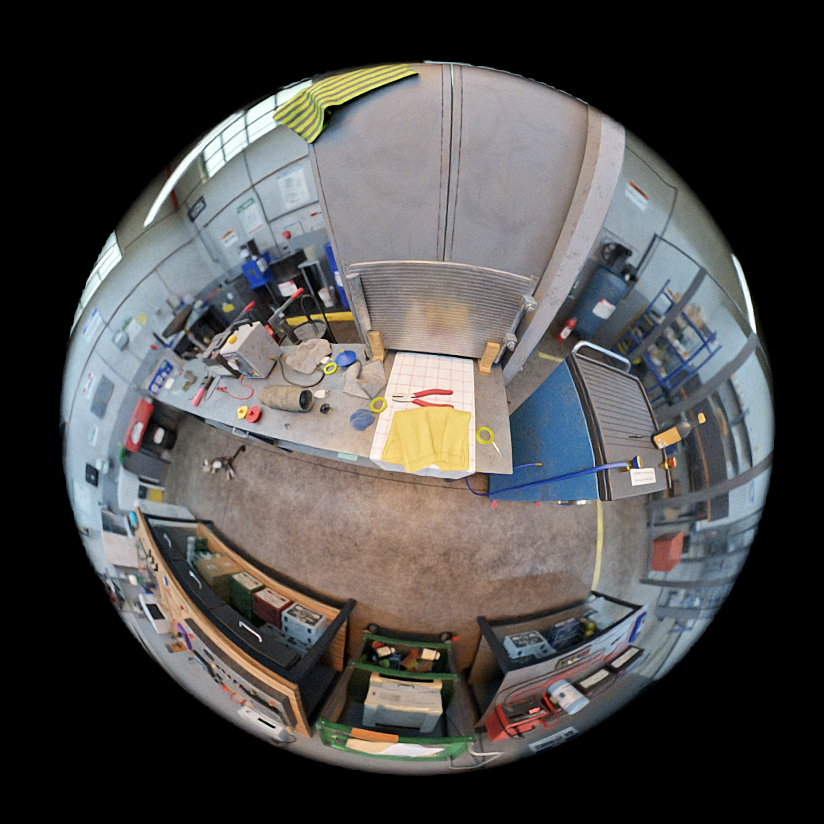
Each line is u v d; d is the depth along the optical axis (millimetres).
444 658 530
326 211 231
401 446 461
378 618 792
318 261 1450
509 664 297
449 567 979
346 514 1146
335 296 2097
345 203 221
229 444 1366
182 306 1136
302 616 570
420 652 542
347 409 533
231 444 1367
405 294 397
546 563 921
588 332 1724
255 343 505
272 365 621
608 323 1807
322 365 623
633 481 277
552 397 575
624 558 757
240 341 445
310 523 1100
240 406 551
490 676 393
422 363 611
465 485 1239
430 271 333
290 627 479
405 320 476
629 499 1027
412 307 432
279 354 649
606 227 657
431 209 240
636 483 273
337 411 531
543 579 863
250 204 709
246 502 1121
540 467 600
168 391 662
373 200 221
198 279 1215
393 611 825
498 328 447
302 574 909
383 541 1067
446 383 571
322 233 1452
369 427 506
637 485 270
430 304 417
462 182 171
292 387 482
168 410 1322
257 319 2076
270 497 1165
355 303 397
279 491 1194
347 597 859
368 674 330
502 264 333
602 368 460
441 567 981
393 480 1263
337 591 876
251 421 496
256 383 601
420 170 154
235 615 264
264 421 518
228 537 940
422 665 478
